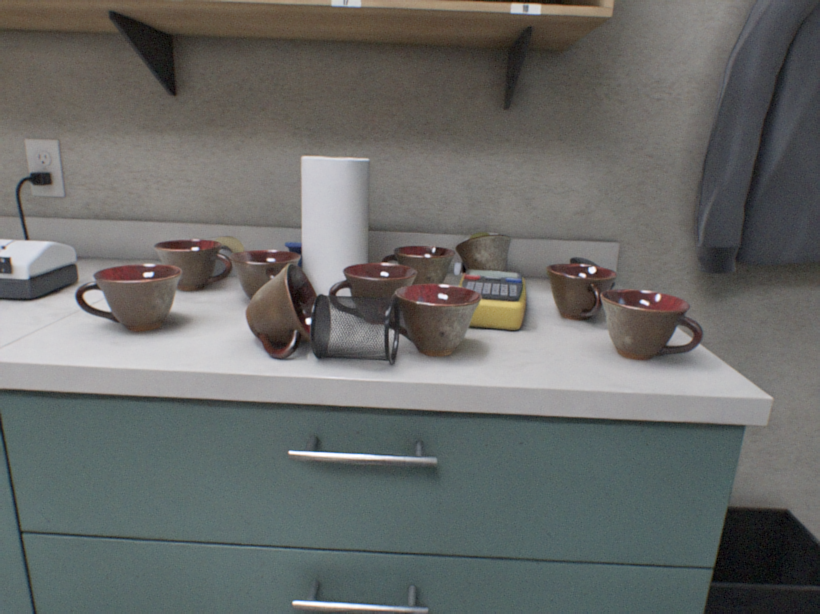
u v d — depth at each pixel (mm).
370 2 808
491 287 890
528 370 699
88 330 771
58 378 662
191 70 1129
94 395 688
